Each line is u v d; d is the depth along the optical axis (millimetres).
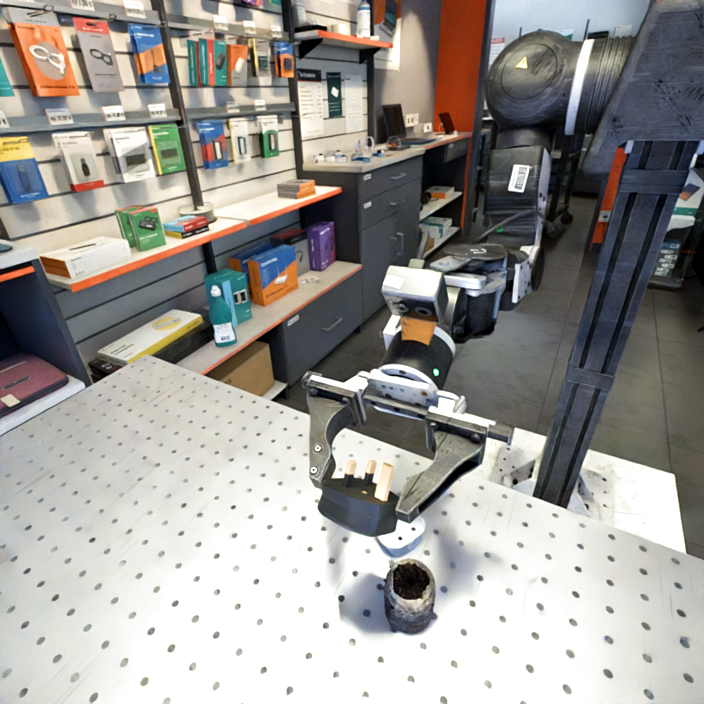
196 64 1397
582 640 324
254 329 1599
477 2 3074
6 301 1113
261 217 1589
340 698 299
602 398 625
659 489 826
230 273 1598
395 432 1681
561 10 4762
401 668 313
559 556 383
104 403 615
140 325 1550
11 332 1206
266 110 1801
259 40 1623
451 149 3133
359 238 2108
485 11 3066
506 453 914
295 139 2034
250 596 364
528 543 396
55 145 1140
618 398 1801
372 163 2000
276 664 319
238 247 1894
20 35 1002
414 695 299
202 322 1515
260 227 1989
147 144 1329
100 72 1189
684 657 312
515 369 2023
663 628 329
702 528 1258
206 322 1513
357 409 333
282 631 339
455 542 400
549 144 506
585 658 314
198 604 360
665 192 476
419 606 313
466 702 294
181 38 1421
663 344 2161
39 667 324
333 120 2290
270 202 1789
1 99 1050
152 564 393
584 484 771
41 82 1059
